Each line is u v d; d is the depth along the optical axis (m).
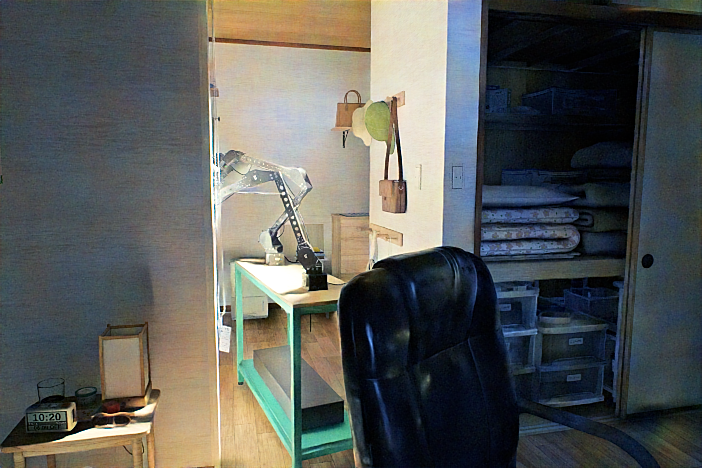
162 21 1.827
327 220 4.727
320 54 4.535
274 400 2.453
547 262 2.465
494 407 1.149
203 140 1.902
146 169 1.871
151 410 1.736
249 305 4.298
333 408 2.214
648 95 2.391
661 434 2.434
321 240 4.705
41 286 1.830
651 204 2.469
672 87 2.421
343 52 4.584
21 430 1.598
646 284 2.518
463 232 2.217
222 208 4.481
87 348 1.892
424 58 2.335
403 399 0.912
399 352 0.922
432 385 1.042
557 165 3.488
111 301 1.894
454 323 1.092
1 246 1.784
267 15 3.691
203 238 1.949
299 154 4.593
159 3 1.817
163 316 1.947
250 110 4.443
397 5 2.679
